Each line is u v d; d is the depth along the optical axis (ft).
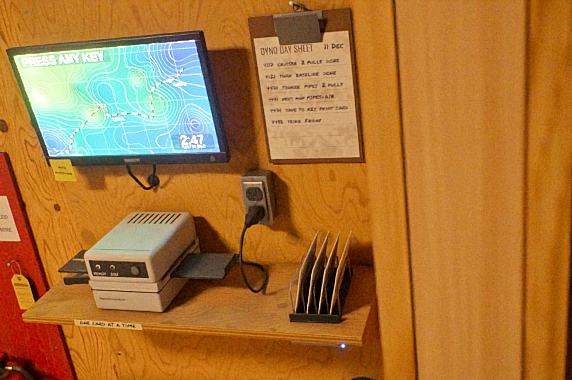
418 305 0.738
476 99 0.615
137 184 4.581
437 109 0.636
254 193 4.144
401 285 0.735
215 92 3.881
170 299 4.133
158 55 3.829
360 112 3.898
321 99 3.901
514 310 0.685
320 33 3.720
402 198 0.691
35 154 4.785
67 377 5.615
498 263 0.672
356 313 3.790
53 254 5.136
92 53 3.945
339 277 3.799
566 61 0.565
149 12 4.029
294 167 4.173
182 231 4.299
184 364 5.153
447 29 0.601
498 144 0.623
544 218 0.630
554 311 0.664
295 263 4.442
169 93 3.938
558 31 0.558
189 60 3.789
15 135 4.767
